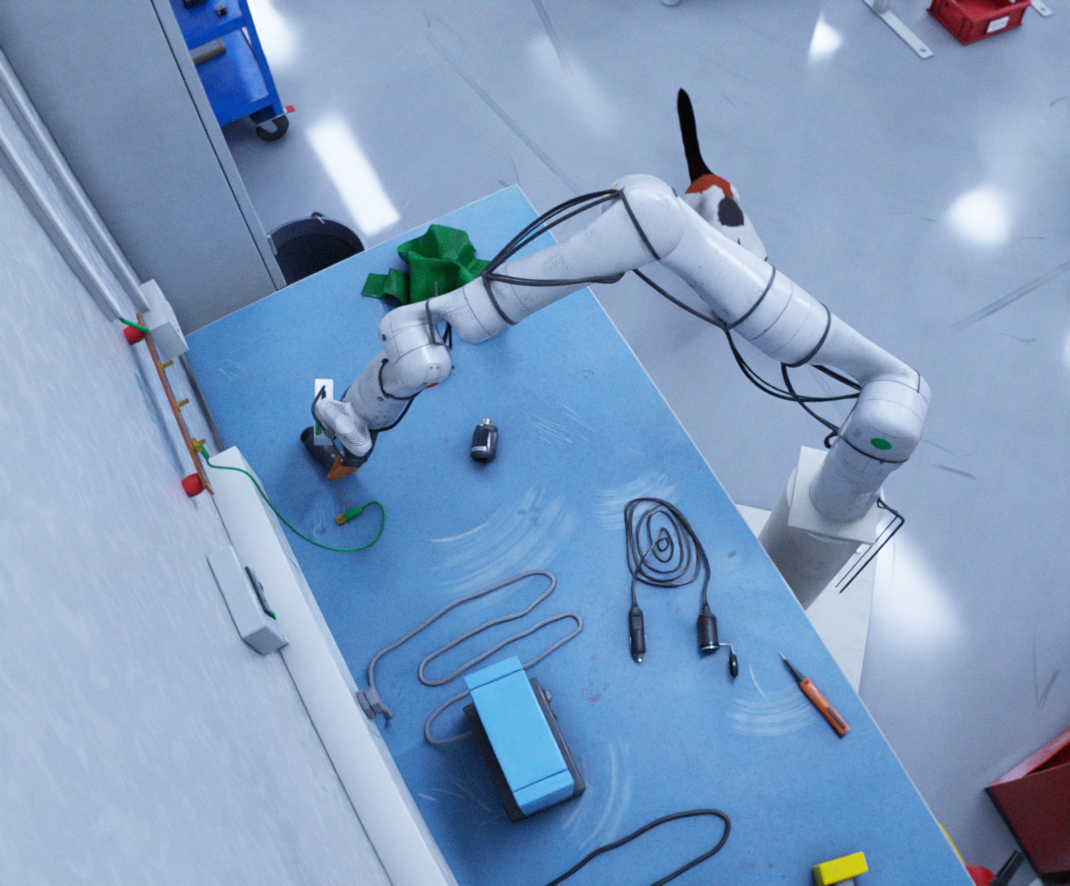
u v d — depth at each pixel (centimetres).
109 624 57.5
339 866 85.1
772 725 135.4
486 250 168.0
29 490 54.2
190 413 143.0
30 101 115.3
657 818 130.8
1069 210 268.1
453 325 116.8
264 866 62.6
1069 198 269.9
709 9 301.4
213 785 61.6
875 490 140.5
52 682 43.9
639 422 154.4
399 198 272.3
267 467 152.8
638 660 138.4
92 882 36.5
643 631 139.6
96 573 60.0
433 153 278.6
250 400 157.6
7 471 51.7
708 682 138.1
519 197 172.4
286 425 155.6
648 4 302.6
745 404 244.4
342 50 297.4
